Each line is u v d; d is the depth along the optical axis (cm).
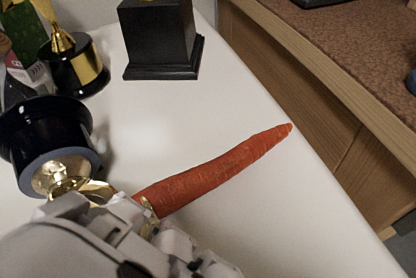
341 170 30.8
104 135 26.2
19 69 31.7
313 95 32.0
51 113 18.1
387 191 24.2
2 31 20.0
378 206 26.0
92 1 46.8
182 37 27.8
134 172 23.1
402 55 24.6
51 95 18.3
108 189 17.2
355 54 24.9
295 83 35.1
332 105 29.0
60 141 17.0
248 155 21.4
